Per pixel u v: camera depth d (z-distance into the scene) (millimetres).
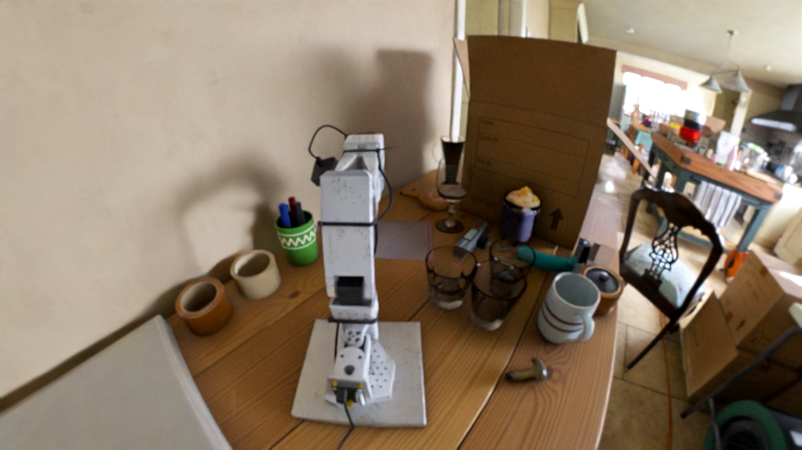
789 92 1465
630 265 1073
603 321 400
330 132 622
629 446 629
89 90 187
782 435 244
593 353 345
